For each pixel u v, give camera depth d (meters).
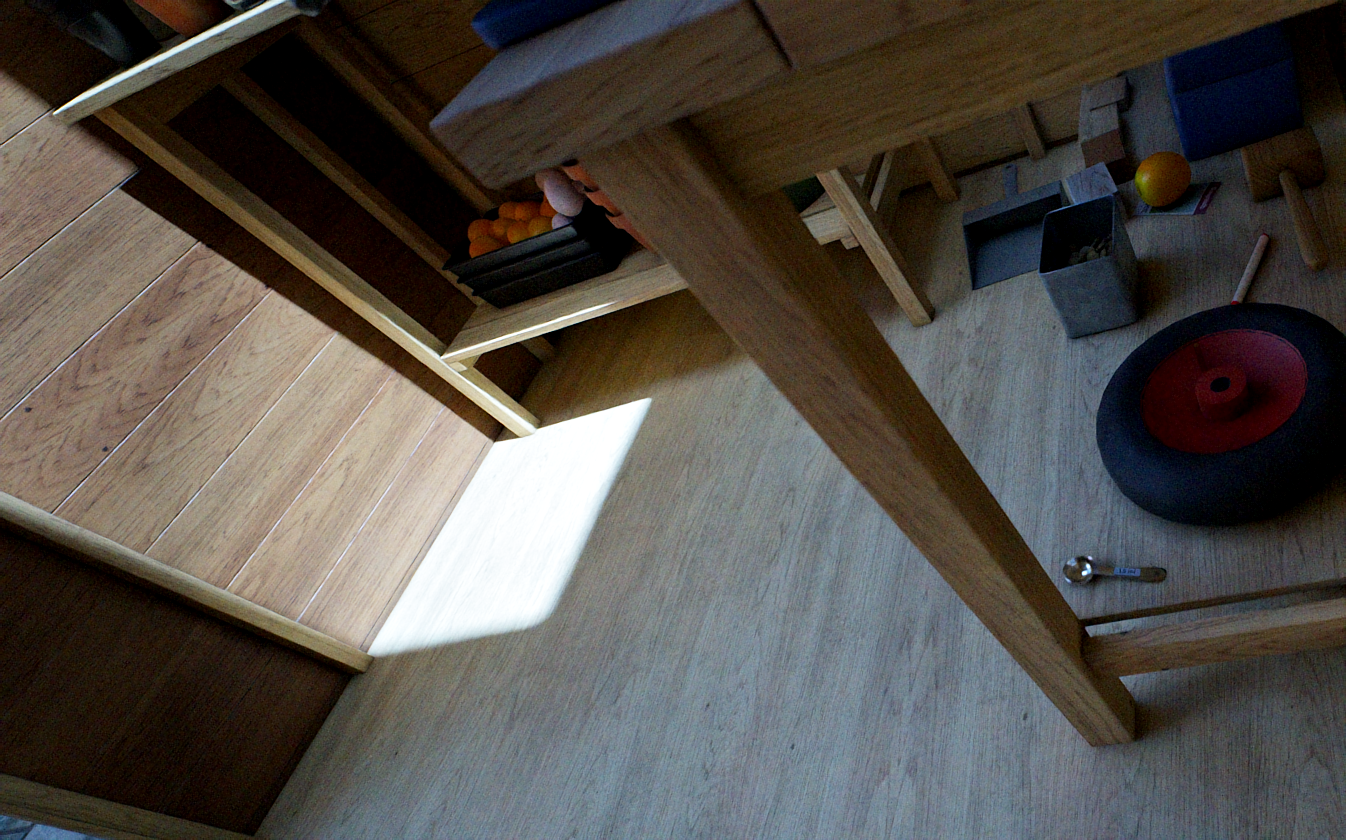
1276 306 1.000
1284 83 1.277
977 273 1.787
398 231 1.901
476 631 1.630
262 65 1.716
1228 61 1.254
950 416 1.541
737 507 1.589
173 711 1.419
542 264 1.766
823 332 0.525
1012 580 0.757
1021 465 1.407
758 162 0.450
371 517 1.759
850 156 0.447
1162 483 0.901
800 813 1.151
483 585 1.713
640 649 1.447
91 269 1.418
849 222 1.544
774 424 1.709
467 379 1.874
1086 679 0.914
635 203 0.450
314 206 1.760
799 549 1.464
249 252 1.636
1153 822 0.990
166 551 1.445
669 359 2.011
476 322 1.870
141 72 1.303
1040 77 0.413
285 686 1.570
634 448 1.830
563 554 1.685
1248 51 1.242
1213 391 0.946
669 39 0.355
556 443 1.953
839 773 1.169
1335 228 1.172
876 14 0.347
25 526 1.272
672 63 0.363
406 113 1.847
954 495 0.669
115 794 1.339
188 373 1.516
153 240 1.502
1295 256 1.164
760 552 1.493
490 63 0.419
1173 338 1.021
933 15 0.347
